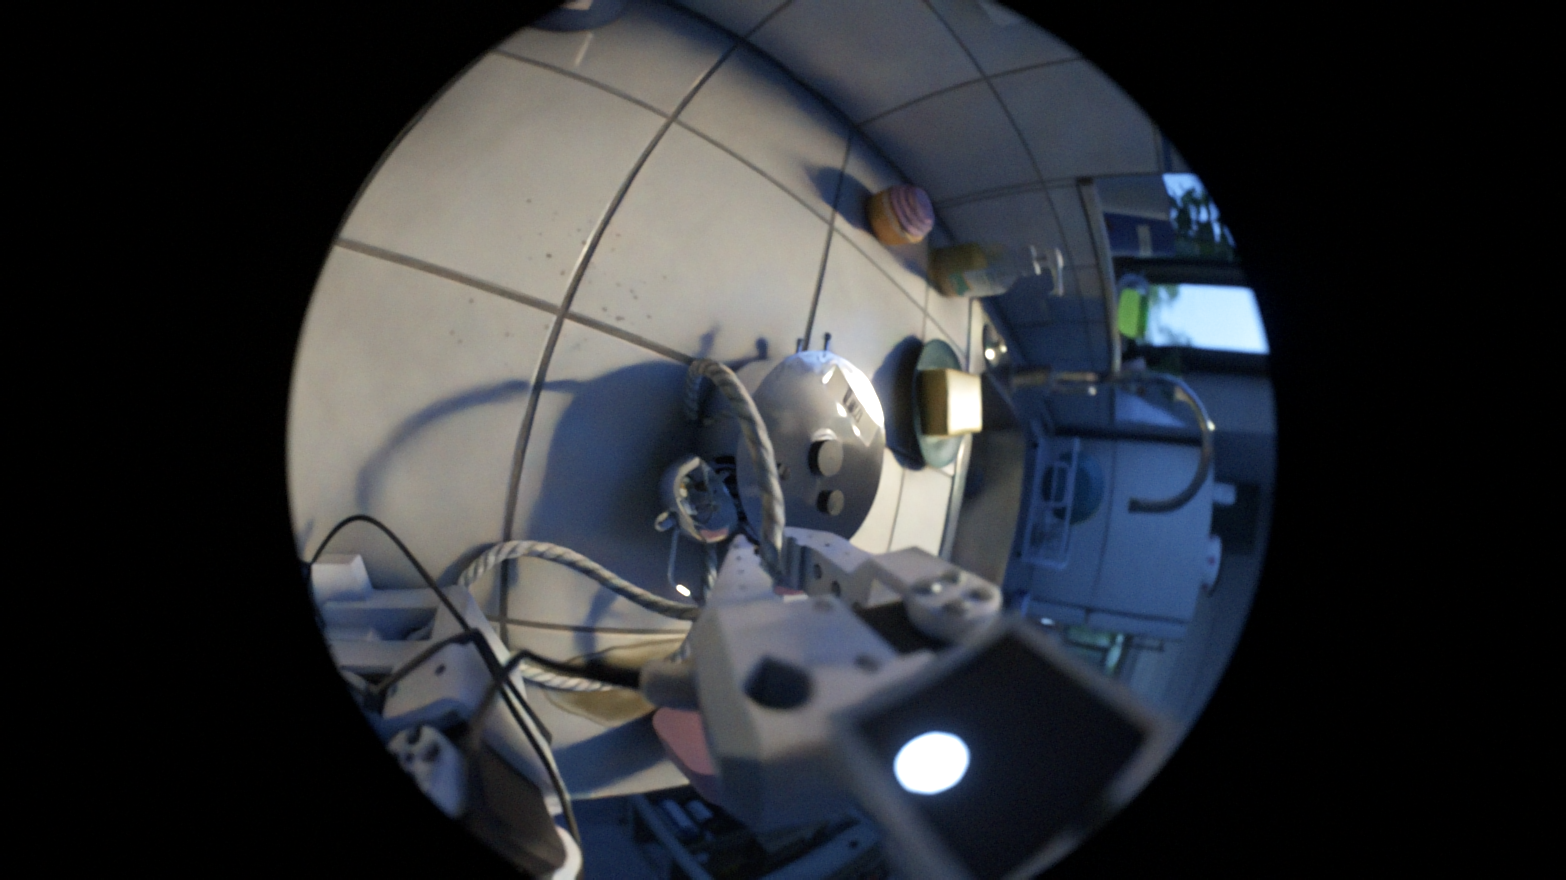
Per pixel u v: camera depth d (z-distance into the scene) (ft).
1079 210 0.888
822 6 0.452
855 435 0.742
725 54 0.605
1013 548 2.276
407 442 0.350
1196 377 1.926
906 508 1.190
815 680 0.179
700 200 0.643
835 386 0.696
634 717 0.608
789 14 0.496
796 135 0.790
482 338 0.424
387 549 0.318
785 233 0.793
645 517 0.632
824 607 0.253
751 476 0.584
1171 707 3.608
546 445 0.512
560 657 0.519
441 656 0.187
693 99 0.583
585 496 0.559
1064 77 0.403
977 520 2.472
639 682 0.219
